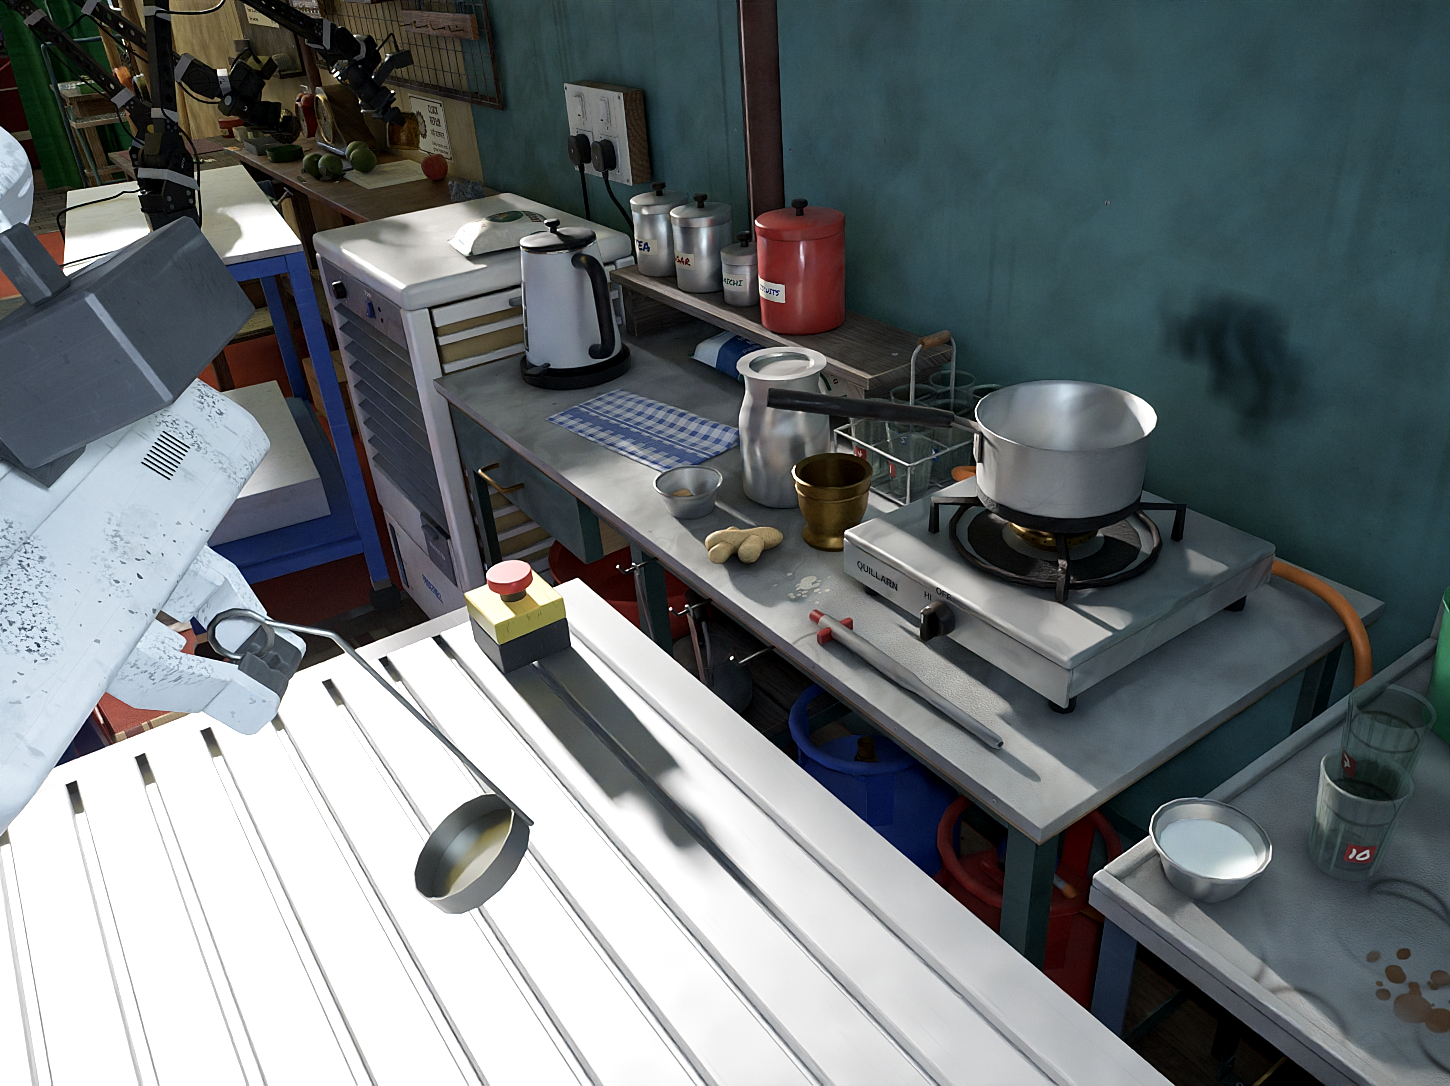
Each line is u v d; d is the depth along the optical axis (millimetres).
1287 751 944
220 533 2505
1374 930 796
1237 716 1346
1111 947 870
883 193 1552
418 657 1014
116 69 4518
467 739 908
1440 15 921
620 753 894
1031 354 1425
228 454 390
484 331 1911
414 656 1015
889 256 1586
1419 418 1047
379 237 2104
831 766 1435
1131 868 852
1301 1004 749
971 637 1038
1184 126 1144
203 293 303
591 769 866
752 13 1625
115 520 331
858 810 1500
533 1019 674
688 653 1674
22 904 785
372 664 1009
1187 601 1015
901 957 694
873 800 1455
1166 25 1123
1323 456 1140
